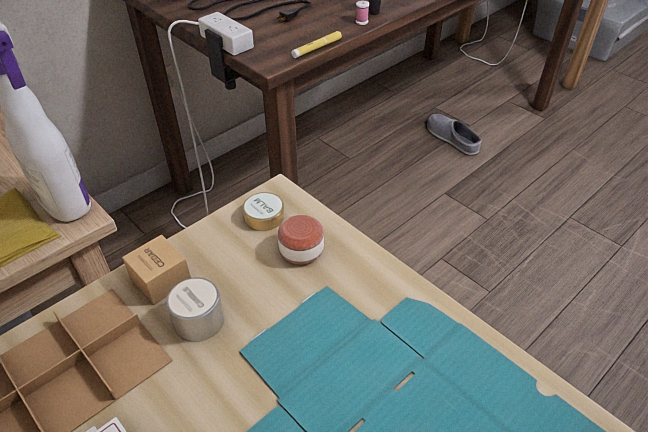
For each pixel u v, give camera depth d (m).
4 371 0.609
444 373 0.605
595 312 1.562
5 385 0.598
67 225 0.744
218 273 0.710
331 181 1.966
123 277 0.706
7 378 0.603
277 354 0.622
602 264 1.688
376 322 0.653
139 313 0.666
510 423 0.565
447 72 2.495
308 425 0.564
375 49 1.314
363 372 0.606
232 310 0.669
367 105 2.308
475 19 2.829
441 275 1.659
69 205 0.727
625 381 1.411
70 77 1.528
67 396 0.588
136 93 1.698
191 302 0.621
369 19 1.225
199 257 0.730
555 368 1.437
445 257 1.710
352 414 0.572
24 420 0.570
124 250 1.735
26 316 1.433
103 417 0.574
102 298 0.680
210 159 2.045
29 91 0.658
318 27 1.198
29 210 0.758
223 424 0.568
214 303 0.620
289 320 0.655
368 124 2.212
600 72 2.491
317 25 1.205
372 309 0.669
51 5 1.397
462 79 2.452
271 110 1.183
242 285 0.696
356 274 0.708
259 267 0.717
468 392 0.589
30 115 0.655
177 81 1.779
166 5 1.279
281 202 0.772
